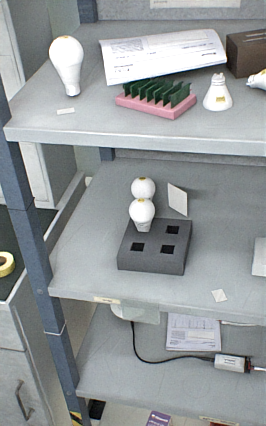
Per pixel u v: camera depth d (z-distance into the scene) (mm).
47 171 1389
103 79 1005
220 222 1257
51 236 1395
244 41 934
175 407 1321
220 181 1391
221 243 1198
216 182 1389
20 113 920
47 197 1441
